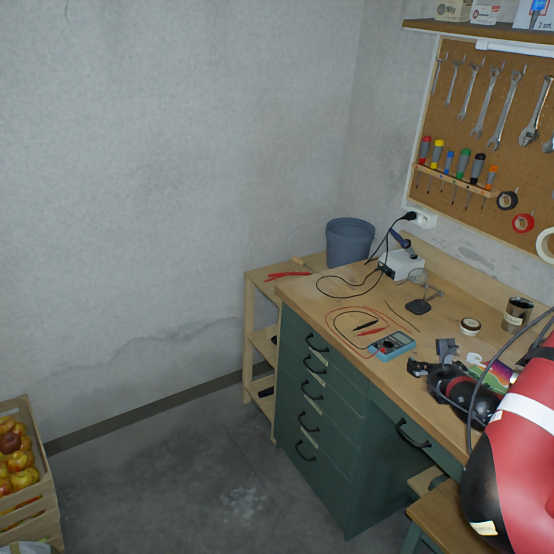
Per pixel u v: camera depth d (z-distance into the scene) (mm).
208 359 2631
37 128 1748
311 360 1955
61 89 1733
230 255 2399
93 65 1750
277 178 2339
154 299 2290
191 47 1885
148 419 2585
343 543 2093
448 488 1663
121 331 2277
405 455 2041
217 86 1998
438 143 1914
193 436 2504
